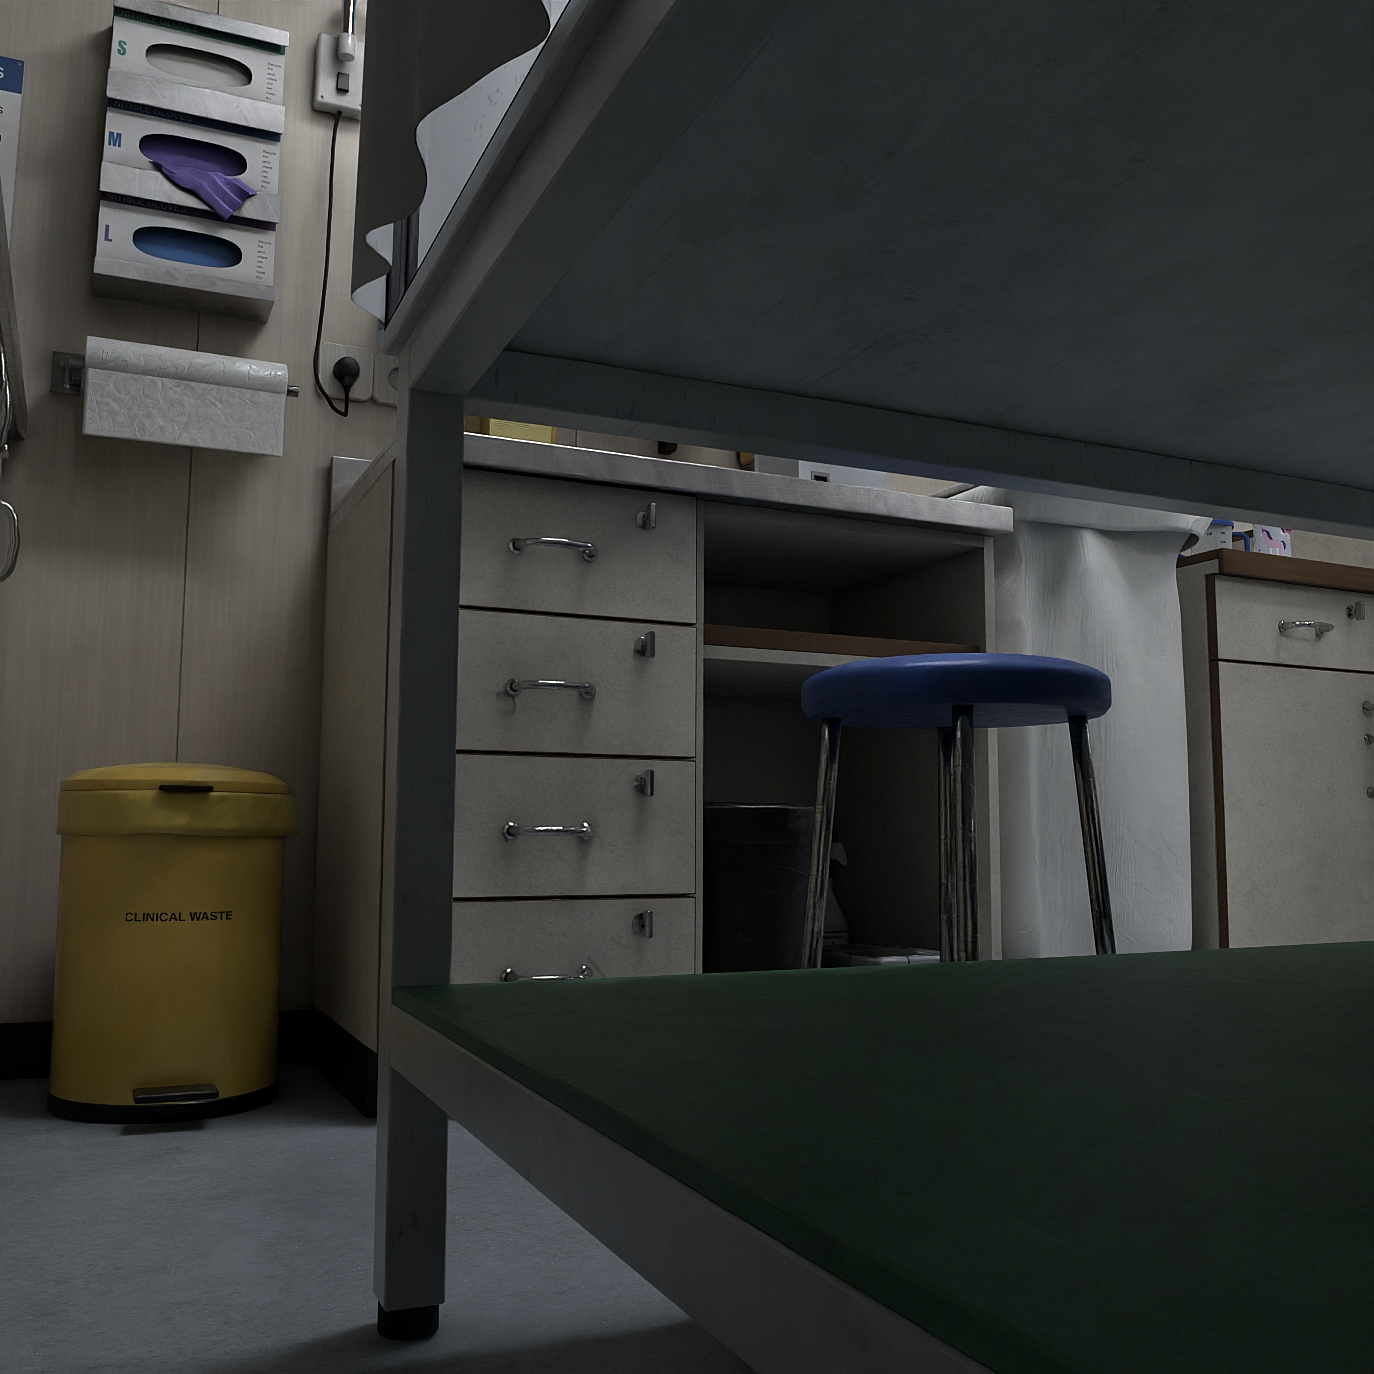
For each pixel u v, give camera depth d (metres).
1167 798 2.055
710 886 1.766
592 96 0.568
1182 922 2.053
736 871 1.754
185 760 1.847
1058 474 1.146
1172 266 0.799
